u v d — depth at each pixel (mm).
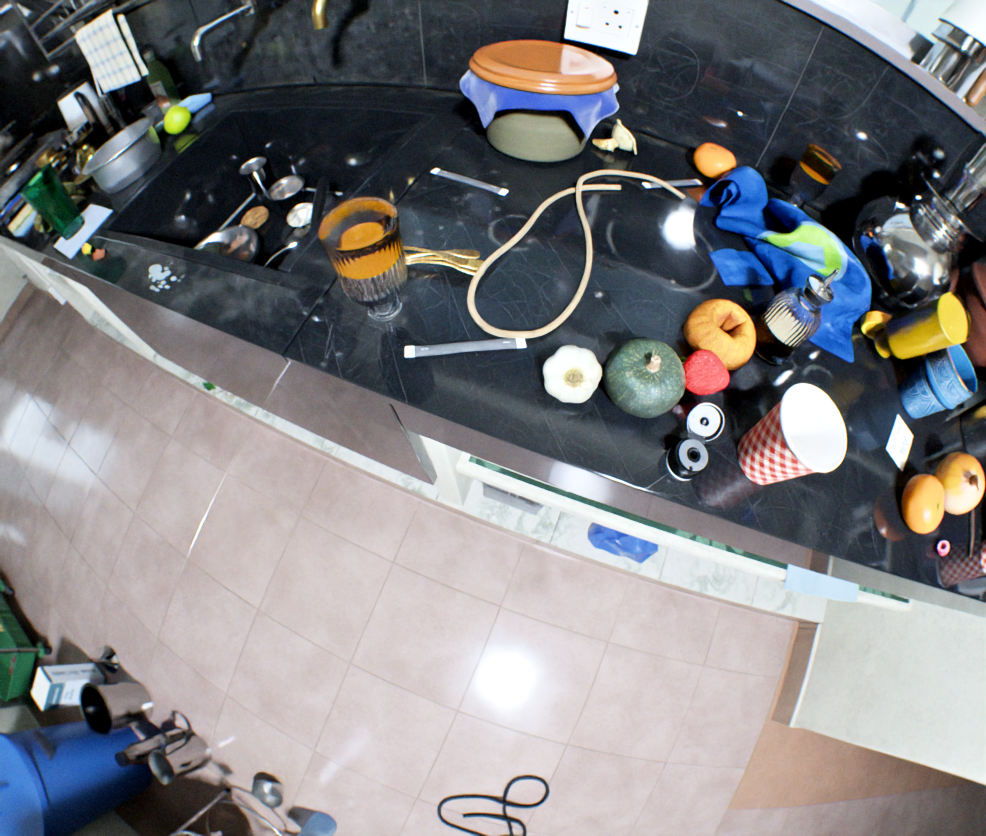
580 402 335
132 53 360
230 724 771
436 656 910
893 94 267
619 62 459
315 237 432
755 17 300
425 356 363
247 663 859
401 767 773
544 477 392
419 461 553
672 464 316
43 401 1154
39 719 545
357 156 689
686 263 425
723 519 308
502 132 458
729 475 322
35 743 343
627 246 431
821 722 614
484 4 430
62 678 567
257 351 393
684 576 899
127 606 873
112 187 503
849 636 693
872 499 310
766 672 866
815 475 322
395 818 698
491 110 420
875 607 650
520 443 332
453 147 510
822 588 572
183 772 577
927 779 542
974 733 222
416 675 886
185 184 613
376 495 1080
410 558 1013
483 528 1052
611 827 688
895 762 620
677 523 371
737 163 525
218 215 742
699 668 888
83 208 519
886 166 366
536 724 837
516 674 895
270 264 605
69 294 1059
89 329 1317
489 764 787
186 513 1023
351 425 520
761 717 805
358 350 365
